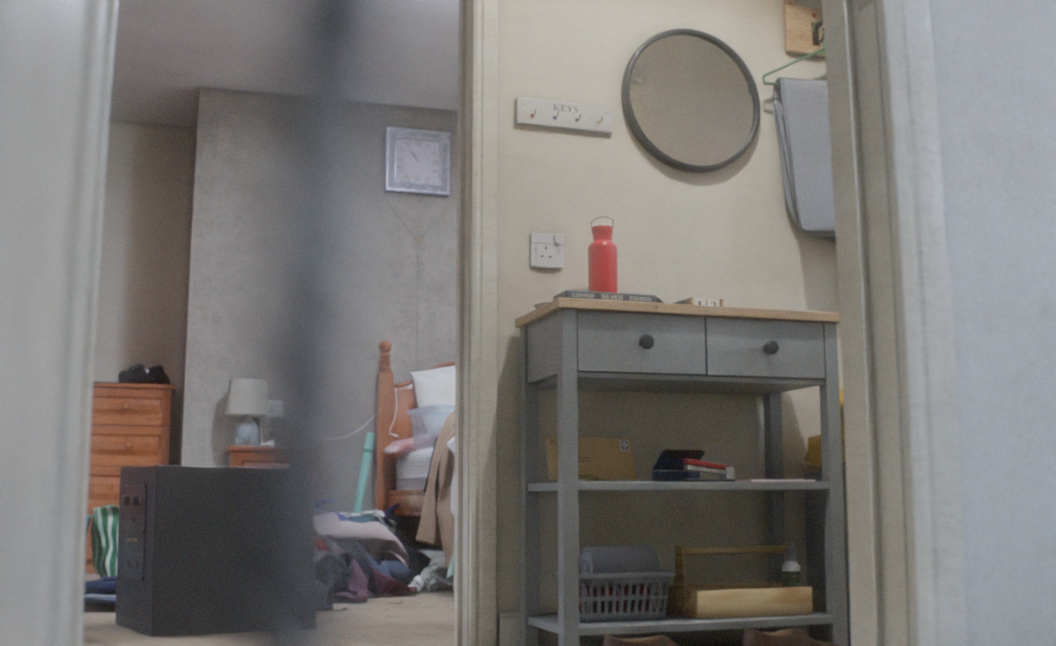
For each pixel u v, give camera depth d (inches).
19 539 9.15
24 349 8.86
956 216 52.26
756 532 116.20
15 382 8.18
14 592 8.80
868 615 50.19
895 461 49.75
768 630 114.34
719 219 120.33
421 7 188.56
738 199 121.39
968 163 52.95
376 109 234.28
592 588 99.72
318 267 3.14
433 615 141.98
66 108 17.06
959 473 49.32
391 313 228.82
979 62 54.11
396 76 219.69
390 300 229.16
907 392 49.39
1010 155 53.81
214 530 121.60
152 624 116.61
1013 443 51.34
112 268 238.93
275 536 3.04
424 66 214.65
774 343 104.04
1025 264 53.08
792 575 105.48
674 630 98.43
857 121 53.42
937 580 48.23
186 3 185.79
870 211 52.44
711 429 116.41
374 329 227.30
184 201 245.53
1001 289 52.42
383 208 231.58
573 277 114.39
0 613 7.64
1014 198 53.48
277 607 3.02
